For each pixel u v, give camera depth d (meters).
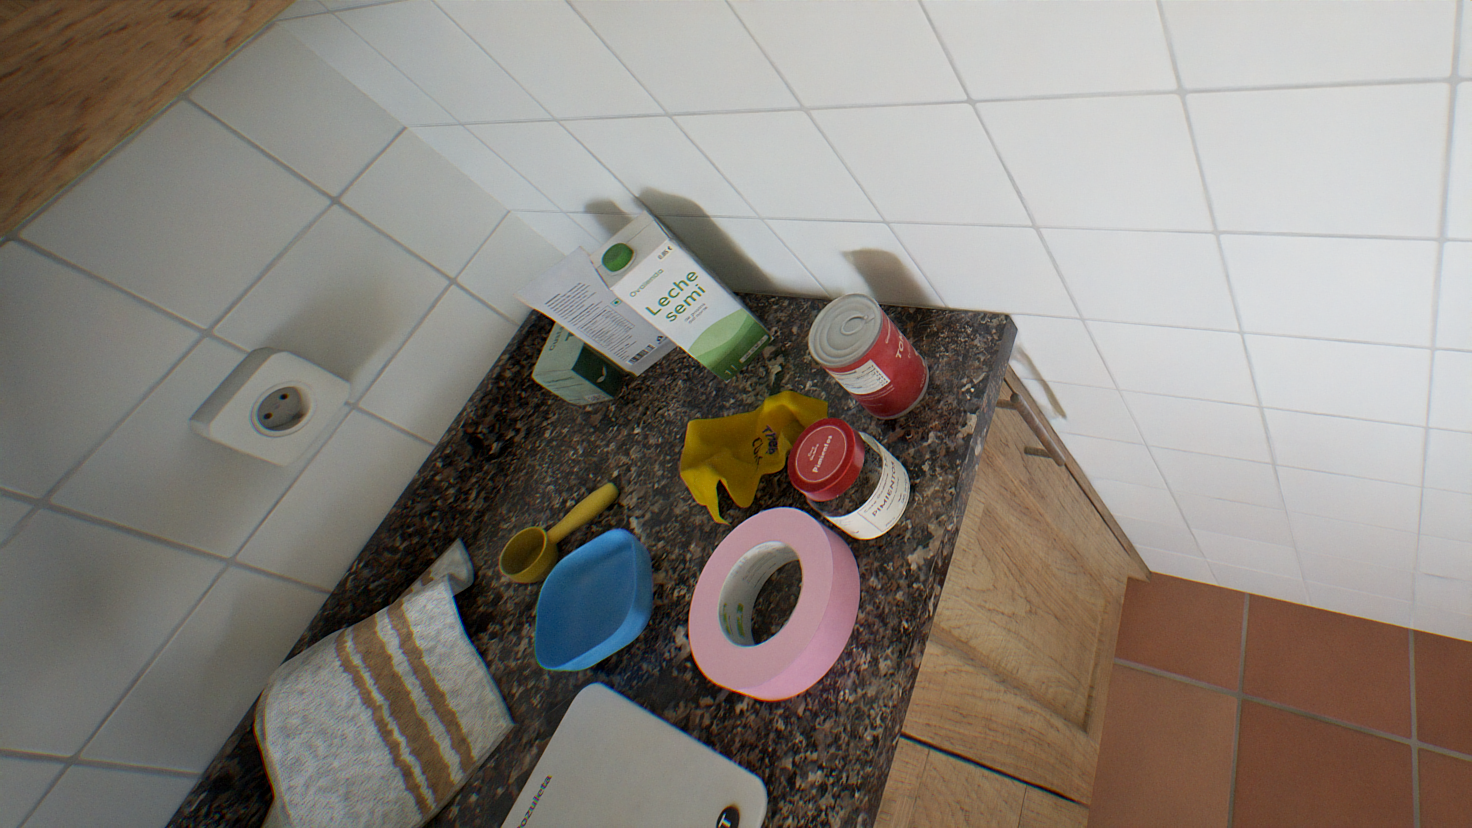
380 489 0.838
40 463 0.626
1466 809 1.097
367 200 0.830
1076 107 0.536
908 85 0.569
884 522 0.668
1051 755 0.991
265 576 0.751
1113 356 0.809
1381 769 1.153
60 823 0.633
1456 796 1.108
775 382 0.844
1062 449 1.037
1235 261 0.621
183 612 0.699
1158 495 1.100
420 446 0.873
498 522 0.846
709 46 0.599
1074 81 0.518
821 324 0.733
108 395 0.660
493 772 0.670
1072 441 1.032
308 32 0.761
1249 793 1.185
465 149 0.866
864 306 0.730
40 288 0.627
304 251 0.781
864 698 0.610
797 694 0.628
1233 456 0.920
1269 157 0.521
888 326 0.721
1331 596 1.236
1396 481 0.848
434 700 0.712
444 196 0.899
